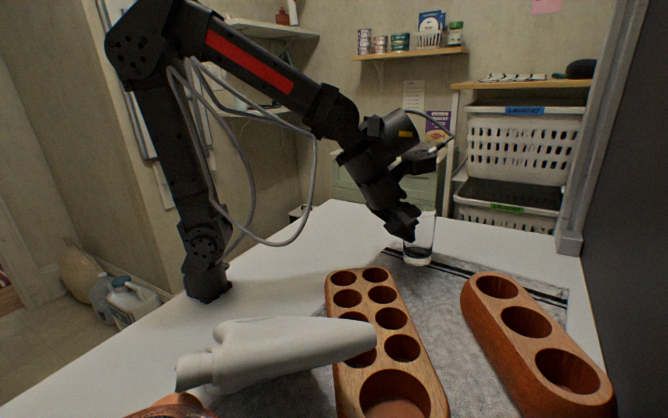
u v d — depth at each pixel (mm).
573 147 994
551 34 1217
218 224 465
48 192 1740
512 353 326
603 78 510
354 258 617
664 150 323
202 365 181
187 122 395
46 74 1336
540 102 1261
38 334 1568
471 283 428
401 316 406
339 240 688
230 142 1613
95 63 1108
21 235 1661
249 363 189
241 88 1616
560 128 985
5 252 1619
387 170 482
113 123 1193
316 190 2115
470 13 1326
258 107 394
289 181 2072
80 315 1687
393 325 420
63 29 1137
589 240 544
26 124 1619
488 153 1125
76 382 382
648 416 263
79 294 1700
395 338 368
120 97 1157
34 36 1269
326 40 1698
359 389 303
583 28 1165
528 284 513
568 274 541
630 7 473
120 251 1623
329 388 356
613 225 436
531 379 297
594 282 474
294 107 416
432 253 614
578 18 1162
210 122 1495
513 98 1355
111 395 364
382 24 1522
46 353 1452
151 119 402
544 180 1071
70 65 1204
